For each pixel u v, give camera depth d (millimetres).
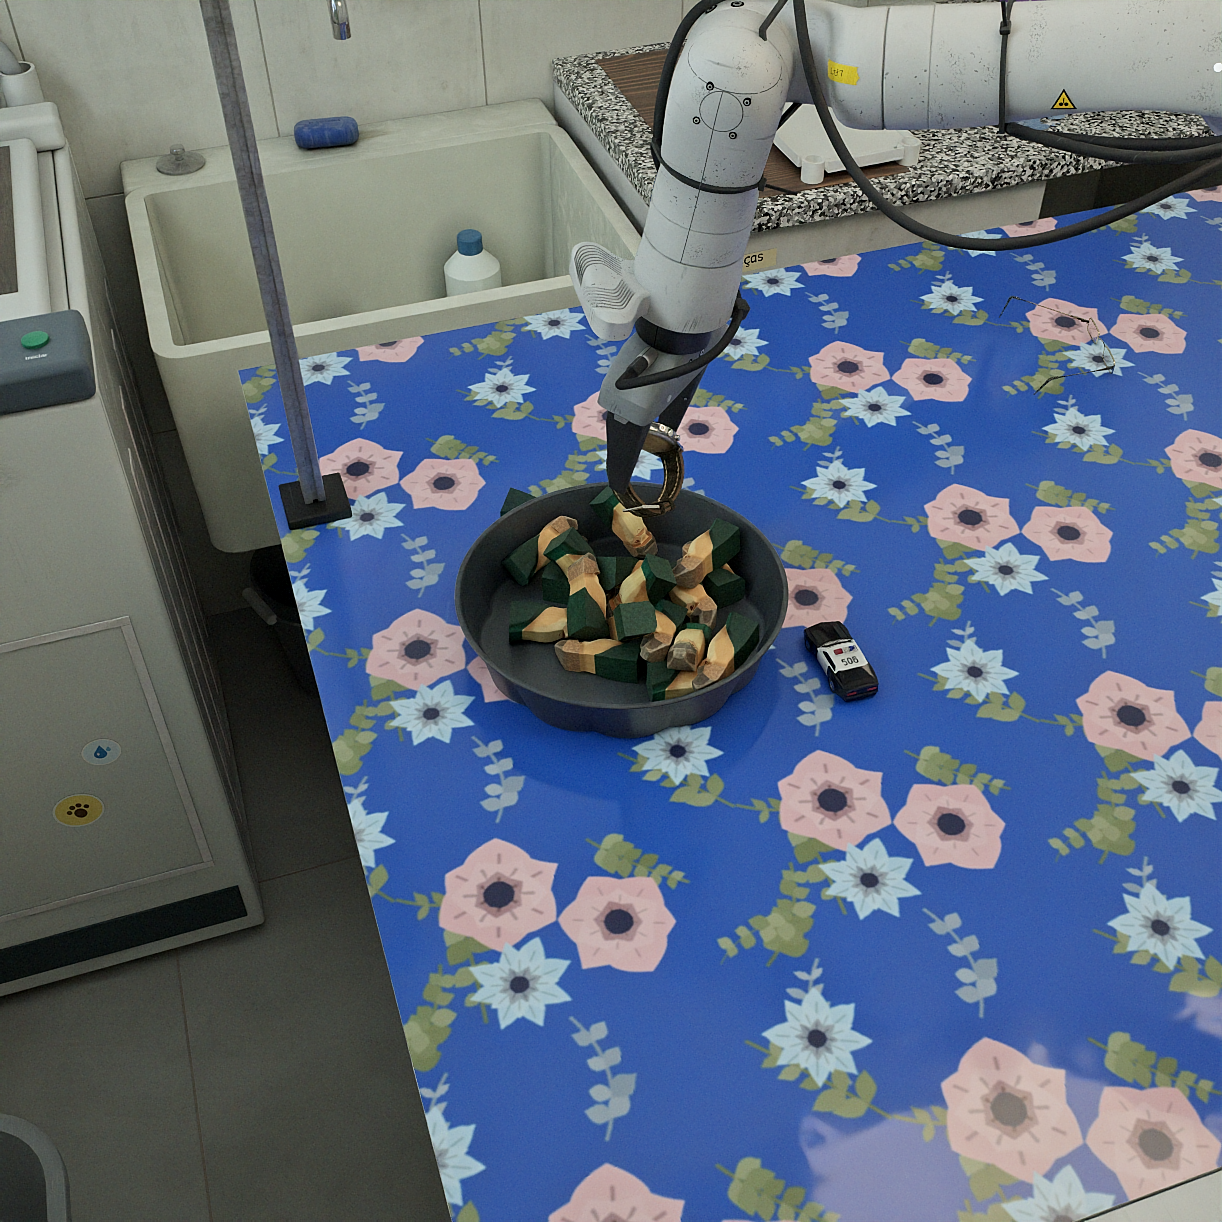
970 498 1350
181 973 1971
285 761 2250
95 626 1550
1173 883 1027
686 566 1210
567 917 1012
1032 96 805
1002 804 1082
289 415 1265
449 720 1151
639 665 1174
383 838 1065
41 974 1905
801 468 1386
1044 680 1176
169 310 1733
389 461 1402
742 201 900
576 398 1476
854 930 1001
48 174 1716
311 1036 1899
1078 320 1574
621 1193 867
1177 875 1032
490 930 1005
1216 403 1457
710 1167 878
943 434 1424
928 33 810
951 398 1469
